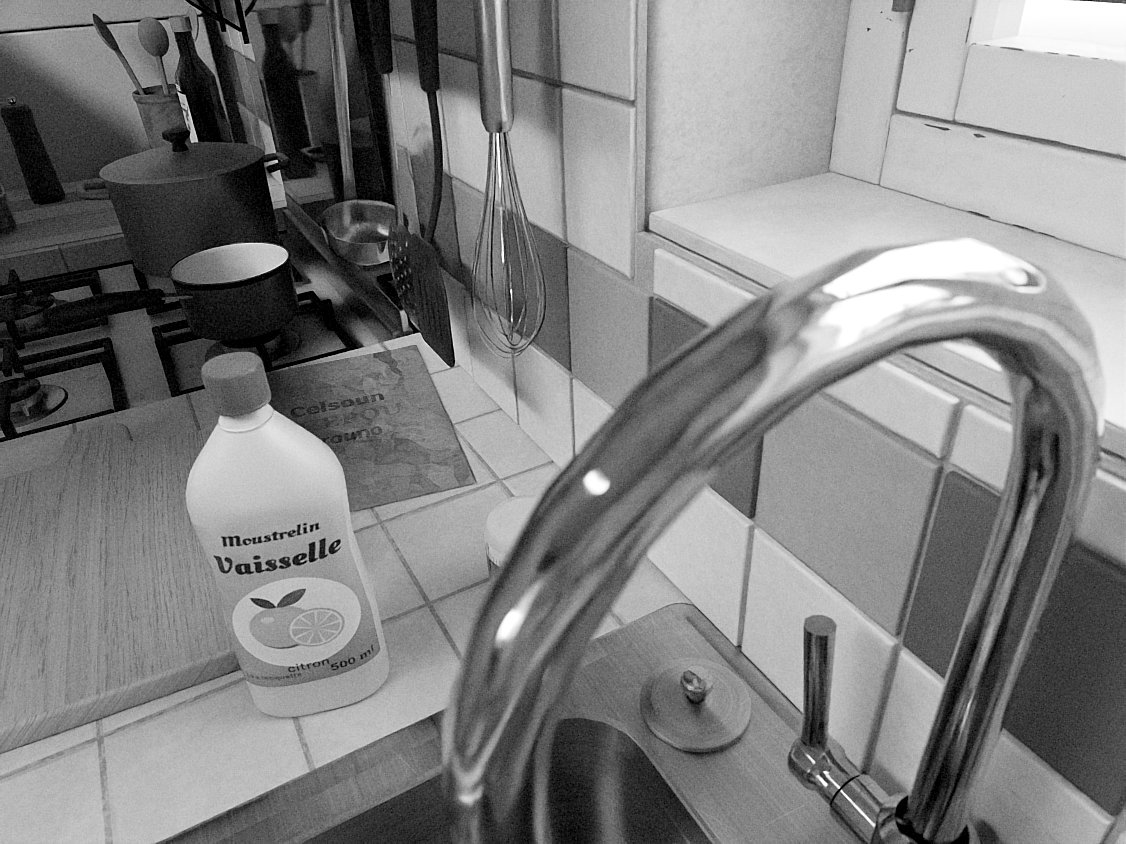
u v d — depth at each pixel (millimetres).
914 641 386
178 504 666
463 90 661
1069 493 237
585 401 630
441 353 666
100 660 527
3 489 693
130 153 1664
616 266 529
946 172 480
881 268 157
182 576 592
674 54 461
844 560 415
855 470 388
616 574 147
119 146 1649
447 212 776
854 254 163
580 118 515
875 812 372
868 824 371
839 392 382
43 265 1275
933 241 173
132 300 875
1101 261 408
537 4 519
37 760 488
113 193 1102
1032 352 191
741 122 505
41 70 1532
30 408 926
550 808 534
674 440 144
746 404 146
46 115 1566
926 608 373
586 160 523
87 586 587
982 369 324
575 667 157
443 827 491
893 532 378
